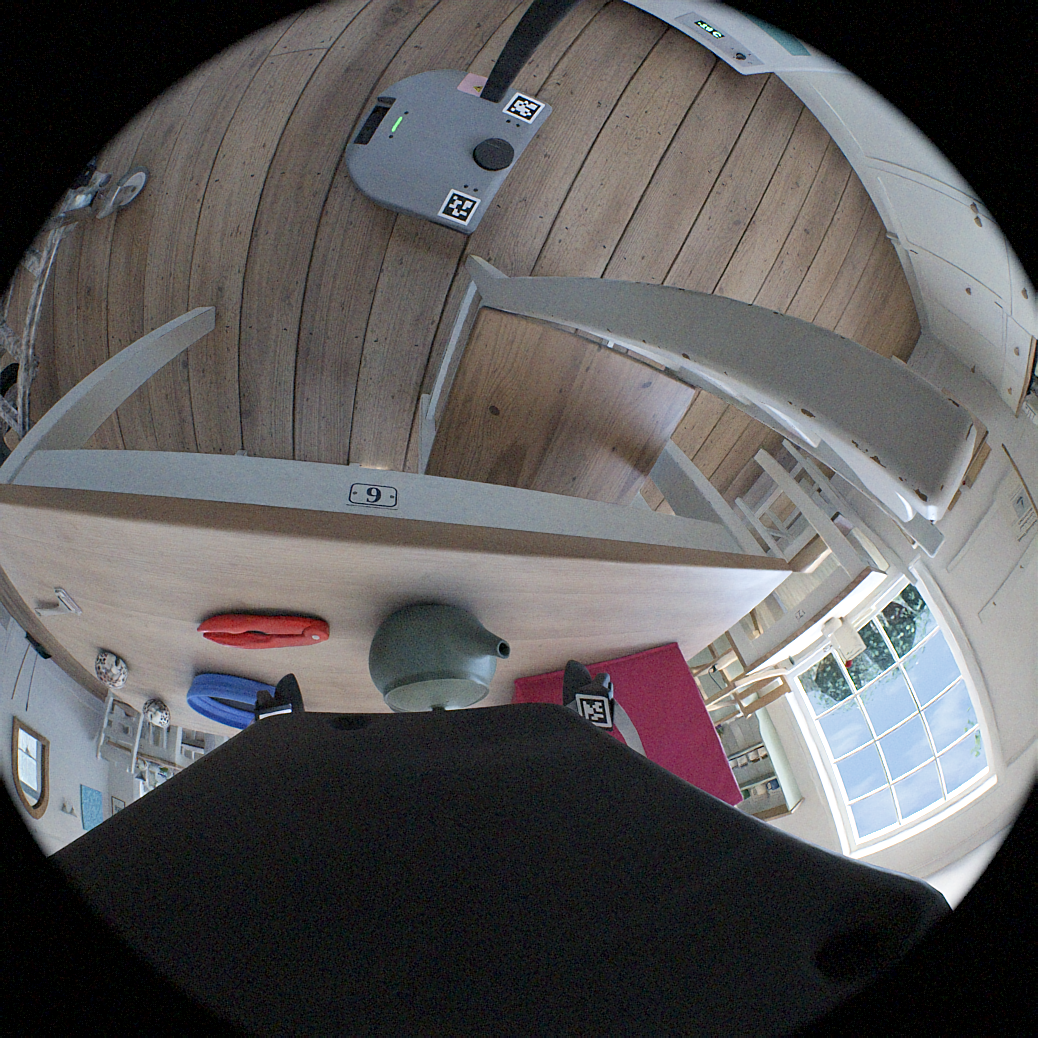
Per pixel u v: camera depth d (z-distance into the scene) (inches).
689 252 26.65
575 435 21.40
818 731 60.98
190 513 6.60
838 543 37.34
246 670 12.05
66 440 6.49
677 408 21.27
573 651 16.71
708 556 14.42
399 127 11.10
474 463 21.31
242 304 21.16
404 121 10.77
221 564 7.53
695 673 66.97
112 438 22.26
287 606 9.48
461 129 12.31
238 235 15.94
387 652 9.31
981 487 25.20
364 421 34.86
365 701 16.58
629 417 21.15
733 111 11.24
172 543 6.47
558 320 8.15
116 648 8.83
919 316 29.21
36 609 4.48
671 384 19.78
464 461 21.03
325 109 9.38
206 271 16.85
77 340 11.05
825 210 19.16
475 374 17.08
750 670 47.90
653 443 23.17
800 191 18.04
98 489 5.87
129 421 22.48
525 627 13.55
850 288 28.34
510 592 11.45
